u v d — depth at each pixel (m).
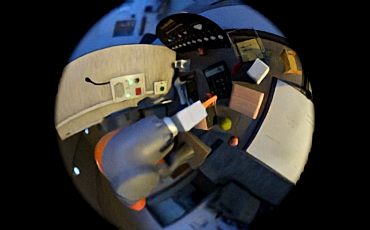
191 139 0.755
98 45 0.789
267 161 0.211
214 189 1.738
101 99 0.279
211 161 1.968
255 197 0.870
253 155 0.272
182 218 0.990
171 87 0.549
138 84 0.368
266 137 0.216
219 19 0.124
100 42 0.776
